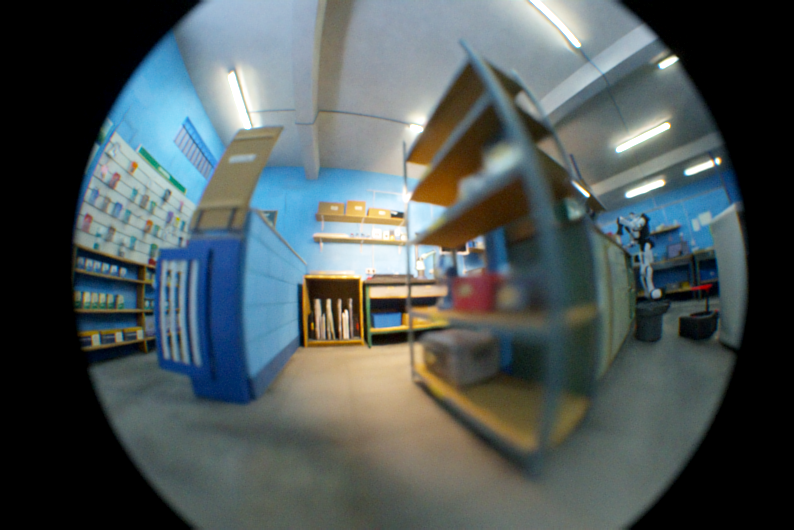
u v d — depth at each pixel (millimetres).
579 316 377
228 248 707
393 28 827
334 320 2598
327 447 479
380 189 3197
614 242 874
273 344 1113
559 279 341
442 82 1471
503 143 577
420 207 3430
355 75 1321
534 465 274
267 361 953
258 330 892
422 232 1035
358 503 252
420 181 1064
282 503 182
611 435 266
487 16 622
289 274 1681
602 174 2514
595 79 725
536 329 386
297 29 550
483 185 570
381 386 1078
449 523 187
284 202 2562
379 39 934
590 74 740
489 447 465
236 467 231
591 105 1206
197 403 427
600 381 621
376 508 241
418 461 441
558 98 1226
